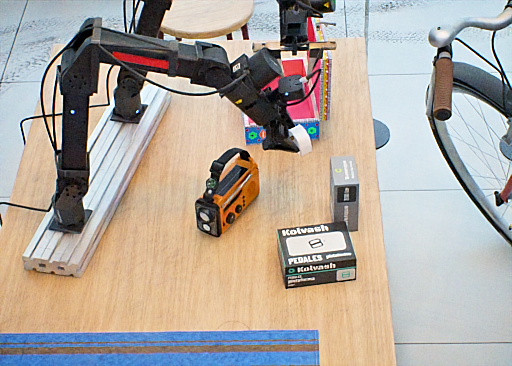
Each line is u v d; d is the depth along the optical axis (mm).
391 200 3282
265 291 2168
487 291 2989
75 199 2203
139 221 2337
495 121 3547
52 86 2722
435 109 2009
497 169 3369
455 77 2634
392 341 2059
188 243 2280
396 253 3113
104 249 2277
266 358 2034
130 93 2471
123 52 2011
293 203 2360
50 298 2178
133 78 2449
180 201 2380
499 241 3132
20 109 3701
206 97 2661
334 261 2139
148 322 2119
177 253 2259
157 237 2297
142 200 2387
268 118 2148
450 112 2005
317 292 2161
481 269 3052
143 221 2336
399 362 2815
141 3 4179
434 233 3168
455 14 4033
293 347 2051
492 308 2942
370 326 2089
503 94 2396
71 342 2083
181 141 2537
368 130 2539
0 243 2303
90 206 2318
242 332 2084
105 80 2732
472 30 3949
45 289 2197
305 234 2199
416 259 3092
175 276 2210
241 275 2204
